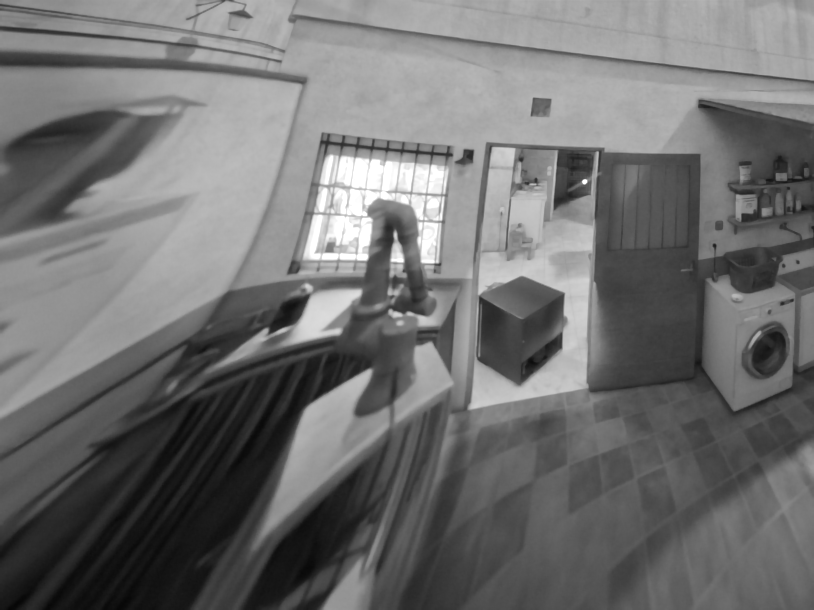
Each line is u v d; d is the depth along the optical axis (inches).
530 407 68.61
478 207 81.68
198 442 52.76
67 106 38.49
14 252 37.52
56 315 38.16
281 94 63.33
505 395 71.29
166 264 48.26
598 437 62.21
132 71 41.29
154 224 41.26
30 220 36.49
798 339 88.07
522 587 43.78
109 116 40.64
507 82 93.64
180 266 49.66
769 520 49.58
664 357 84.23
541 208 189.46
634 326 85.17
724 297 86.30
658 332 86.19
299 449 35.83
